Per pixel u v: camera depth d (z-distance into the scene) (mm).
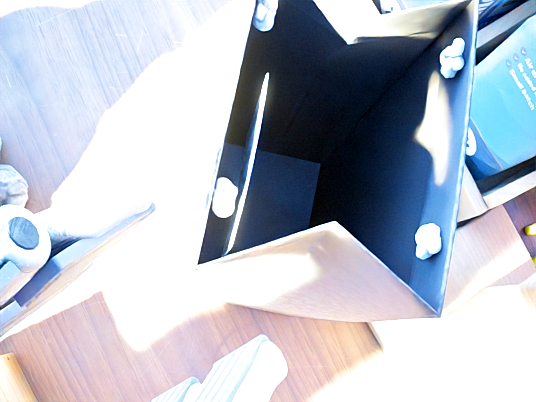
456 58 250
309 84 405
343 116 453
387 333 560
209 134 591
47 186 567
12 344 540
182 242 573
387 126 372
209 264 223
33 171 568
